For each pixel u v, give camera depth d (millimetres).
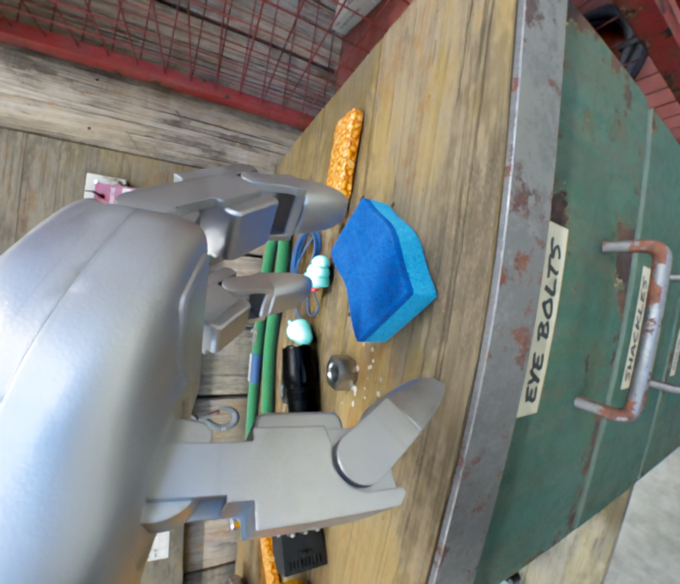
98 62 478
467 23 165
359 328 205
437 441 164
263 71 649
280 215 123
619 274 251
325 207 124
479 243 152
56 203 487
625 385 293
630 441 333
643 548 597
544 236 157
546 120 148
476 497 157
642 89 586
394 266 175
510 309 148
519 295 151
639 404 195
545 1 140
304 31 678
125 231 55
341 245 243
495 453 160
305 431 68
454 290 165
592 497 296
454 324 163
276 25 614
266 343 483
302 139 482
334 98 367
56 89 488
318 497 57
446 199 176
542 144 148
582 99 193
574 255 206
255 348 570
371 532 208
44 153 469
